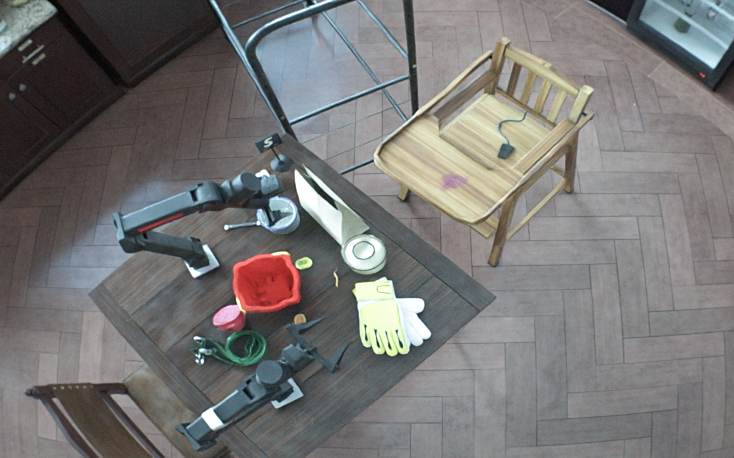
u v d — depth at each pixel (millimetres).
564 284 2393
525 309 2373
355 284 1667
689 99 2647
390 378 1605
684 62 2648
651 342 2265
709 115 2606
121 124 2896
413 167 1802
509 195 1730
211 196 1339
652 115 2631
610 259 2409
